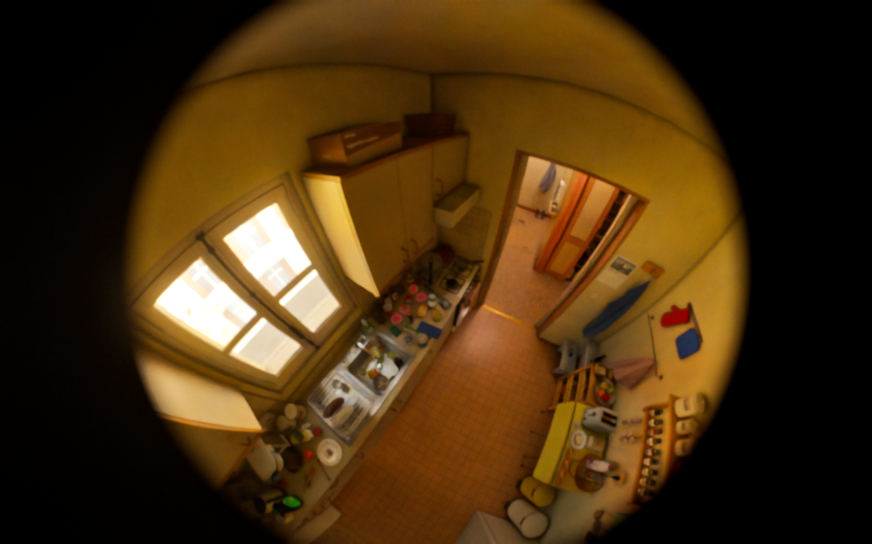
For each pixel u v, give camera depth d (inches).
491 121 40.85
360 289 52.64
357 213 26.60
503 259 131.74
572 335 75.87
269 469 19.15
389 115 35.21
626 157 27.75
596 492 22.12
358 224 27.71
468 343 90.45
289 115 18.72
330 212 27.85
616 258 44.14
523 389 73.06
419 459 54.10
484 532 24.70
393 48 17.09
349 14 6.99
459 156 47.82
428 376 79.28
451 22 10.14
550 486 34.84
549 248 107.27
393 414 57.56
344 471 35.05
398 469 50.74
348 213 25.13
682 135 15.56
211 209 14.86
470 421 65.05
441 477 48.89
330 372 44.17
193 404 10.38
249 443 15.17
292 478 24.77
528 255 135.02
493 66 25.81
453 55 21.24
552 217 114.66
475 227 68.15
